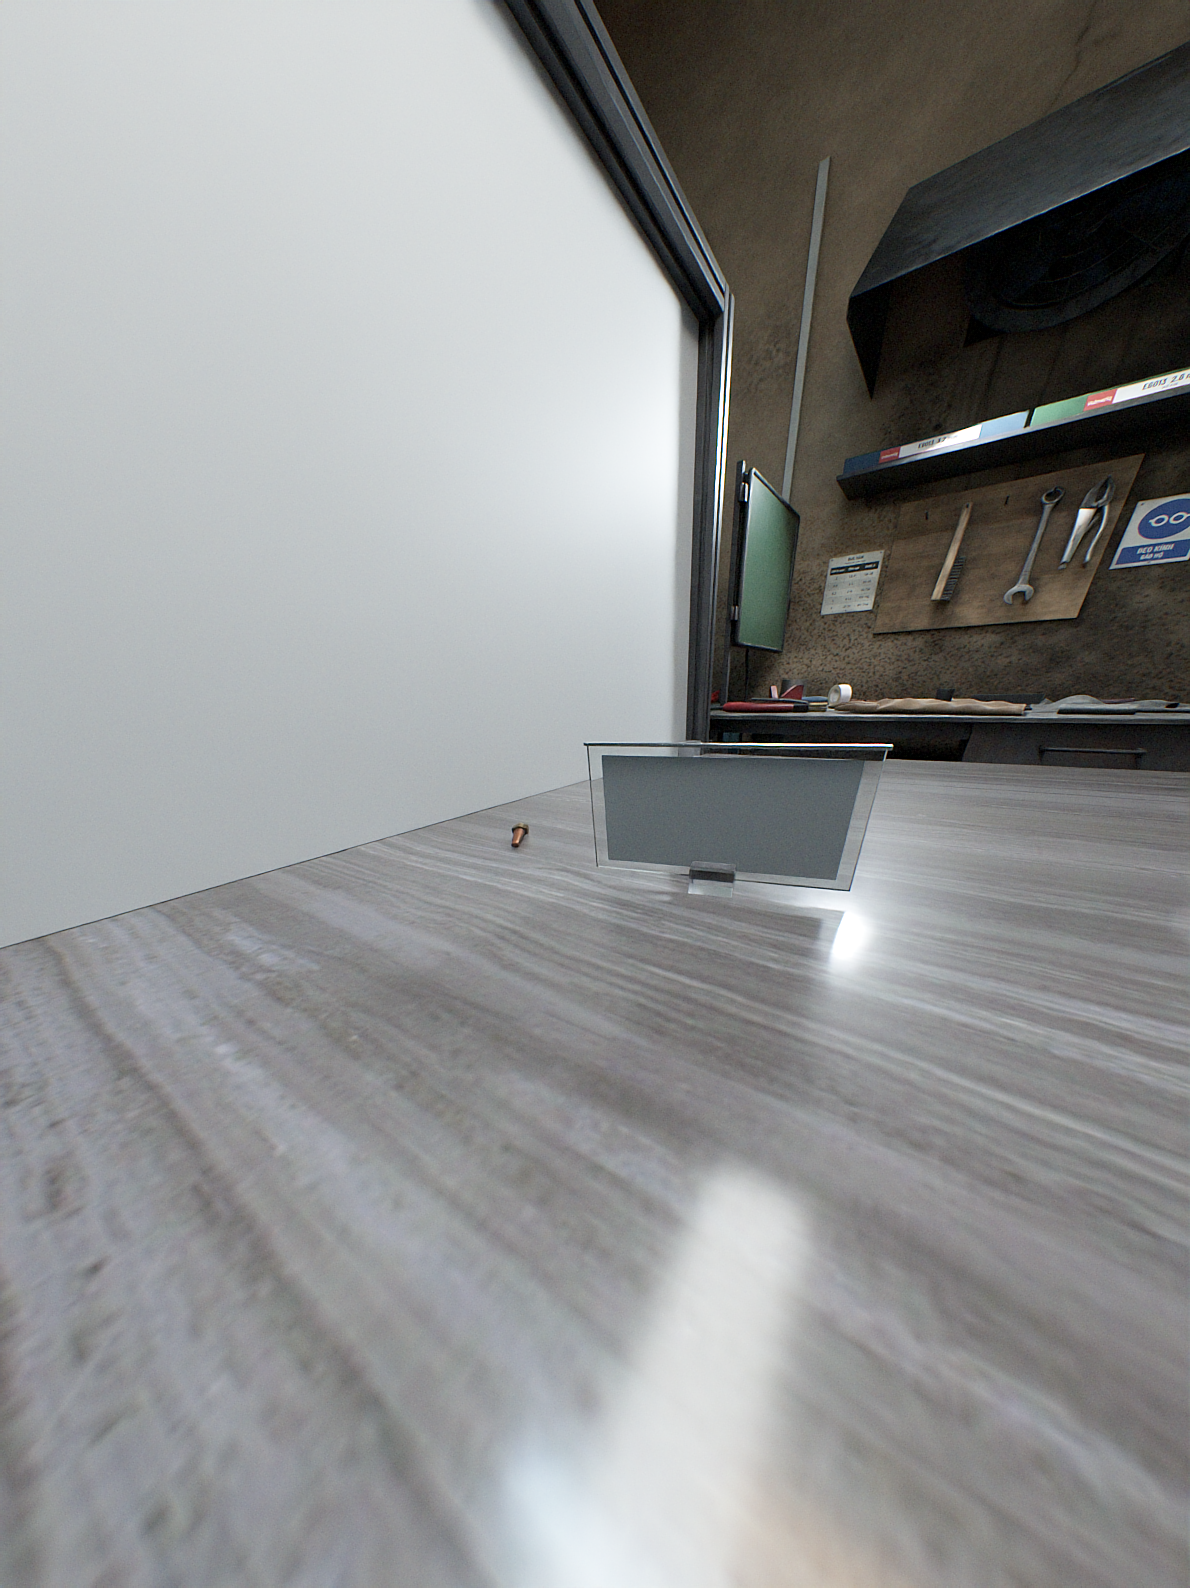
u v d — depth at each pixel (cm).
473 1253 11.2
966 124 94.8
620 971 22.3
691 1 107.0
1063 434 98.7
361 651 38.3
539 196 42.0
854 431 124.4
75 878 27.6
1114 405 90.2
